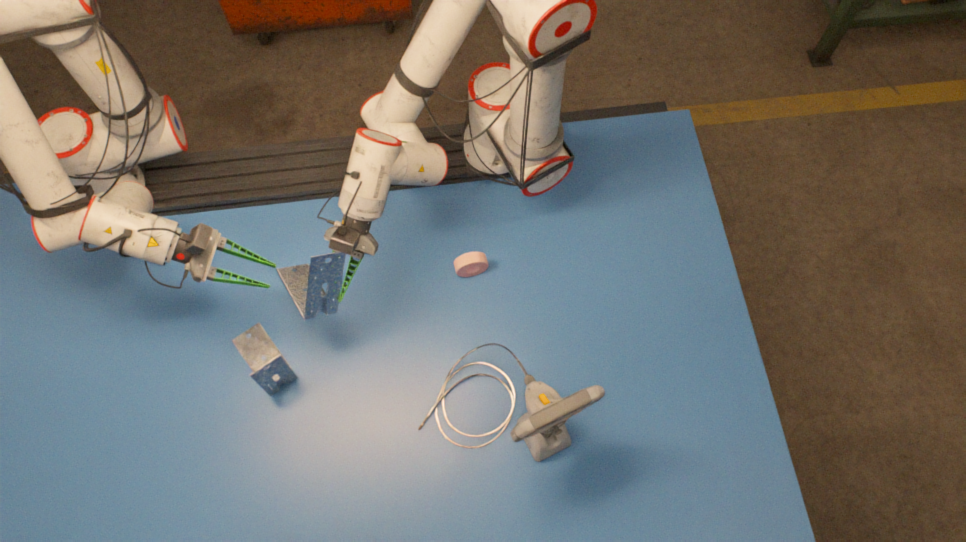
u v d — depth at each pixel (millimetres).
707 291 1623
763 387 1538
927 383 2408
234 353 1568
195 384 1542
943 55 2939
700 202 1712
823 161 2744
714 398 1529
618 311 1605
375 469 1472
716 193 2690
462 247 1667
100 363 1560
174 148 1540
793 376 2418
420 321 1596
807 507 2255
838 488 2277
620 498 1450
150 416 1515
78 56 1252
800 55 2939
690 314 1602
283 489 1457
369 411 1519
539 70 1217
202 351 1570
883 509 2252
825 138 2784
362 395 1532
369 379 1545
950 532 2226
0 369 1555
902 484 2282
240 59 2935
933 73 2904
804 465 2305
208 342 1578
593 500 1448
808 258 2587
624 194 1720
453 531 1426
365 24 3004
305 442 1494
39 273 1642
